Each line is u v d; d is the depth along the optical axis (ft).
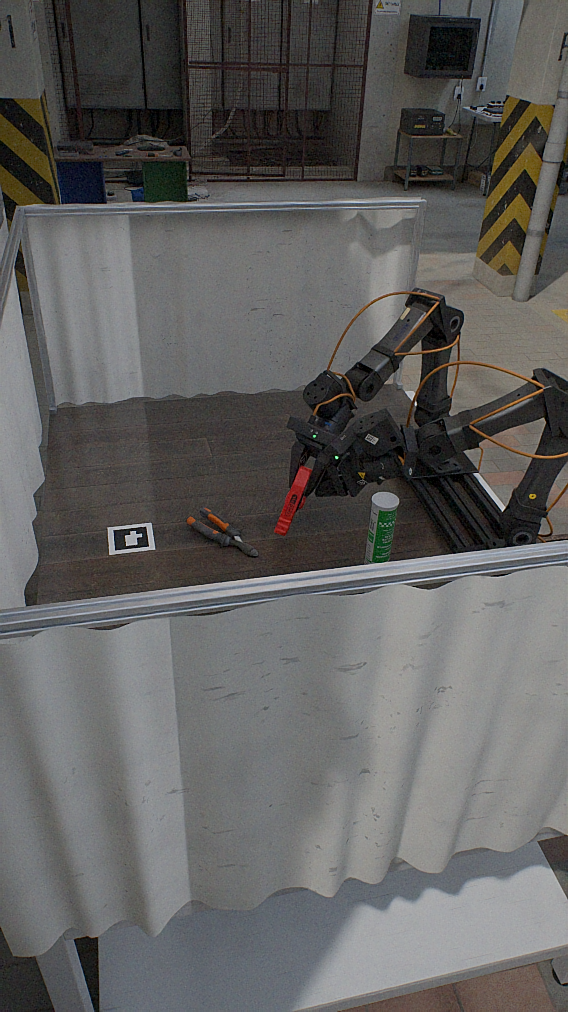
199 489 5.857
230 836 2.891
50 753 2.354
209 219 6.239
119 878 2.971
